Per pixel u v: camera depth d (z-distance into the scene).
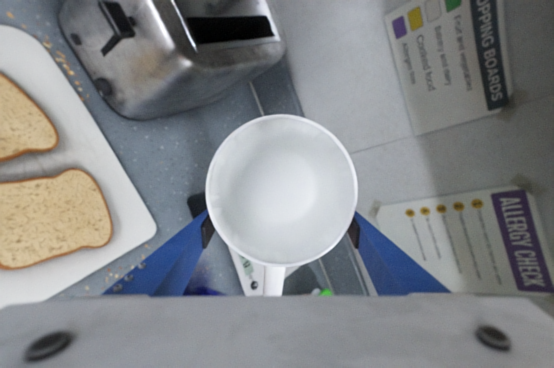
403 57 0.560
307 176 0.262
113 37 0.407
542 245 0.561
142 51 0.397
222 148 0.170
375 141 0.651
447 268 0.673
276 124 0.187
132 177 0.510
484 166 0.560
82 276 0.435
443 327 0.077
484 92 0.517
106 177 0.472
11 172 0.401
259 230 0.251
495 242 0.599
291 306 0.082
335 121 0.683
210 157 0.626
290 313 0.080
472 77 0.517
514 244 0.583
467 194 0.592
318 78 0.666
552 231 0.547
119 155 0.501
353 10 0.578
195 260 0.161
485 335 0.072
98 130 0.474
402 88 0.580
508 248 0.591
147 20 0.376
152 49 0.389
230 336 0.072
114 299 0.084
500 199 0.566
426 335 0.074
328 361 0.066
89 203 0.438
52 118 0.437
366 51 0.592
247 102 0.723
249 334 0.073
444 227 0.641
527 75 0.485
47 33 0.462
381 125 0.631
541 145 0.508
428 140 0.593
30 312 0.080
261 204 0.260
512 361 0.069
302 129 0.192
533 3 0.460
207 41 0.515
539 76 0.480
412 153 0.619
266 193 0.260
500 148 0.537
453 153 0.579
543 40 0.466
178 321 0.077
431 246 0.673
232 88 0.571
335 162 0.203
